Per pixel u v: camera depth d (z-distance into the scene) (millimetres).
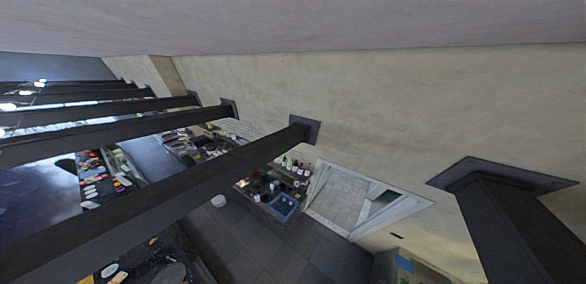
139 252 1535
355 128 1137
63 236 438
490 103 665
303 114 1366
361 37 543
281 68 1208
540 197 753
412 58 726
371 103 961
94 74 4613
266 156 1036
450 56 652
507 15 303
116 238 498
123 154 3803
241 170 880
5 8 404
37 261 381
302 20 390
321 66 1008
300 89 1221
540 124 618
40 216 2566
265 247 2271
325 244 2347
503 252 528
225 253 2175
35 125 1522
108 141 1253
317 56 985
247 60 1376
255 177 2300
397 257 1592
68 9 389
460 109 733
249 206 2753
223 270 1992
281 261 2114
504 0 246
